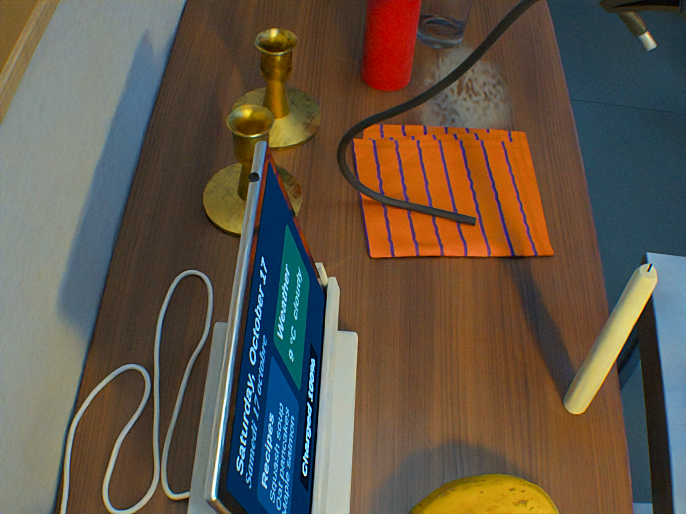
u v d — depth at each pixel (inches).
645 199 76.70
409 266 29.47
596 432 25.74
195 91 34.51
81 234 25.65
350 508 23.92
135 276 28.61
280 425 20.80
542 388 26.69
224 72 35.33
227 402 17.50
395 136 33.27
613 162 79.47
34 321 21.65
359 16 38.25
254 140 27.77
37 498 22.13
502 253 29.70
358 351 27.26
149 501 23.67
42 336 22.38
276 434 20.39
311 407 23.87
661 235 74.03
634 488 58.61
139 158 32.84
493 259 29.85
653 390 30.12
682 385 28.99
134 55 30.28
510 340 27.78
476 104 34.87
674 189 77.79
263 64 30.90
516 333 27.96
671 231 74.41
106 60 26.58
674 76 88.88
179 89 34.56
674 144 81.79
